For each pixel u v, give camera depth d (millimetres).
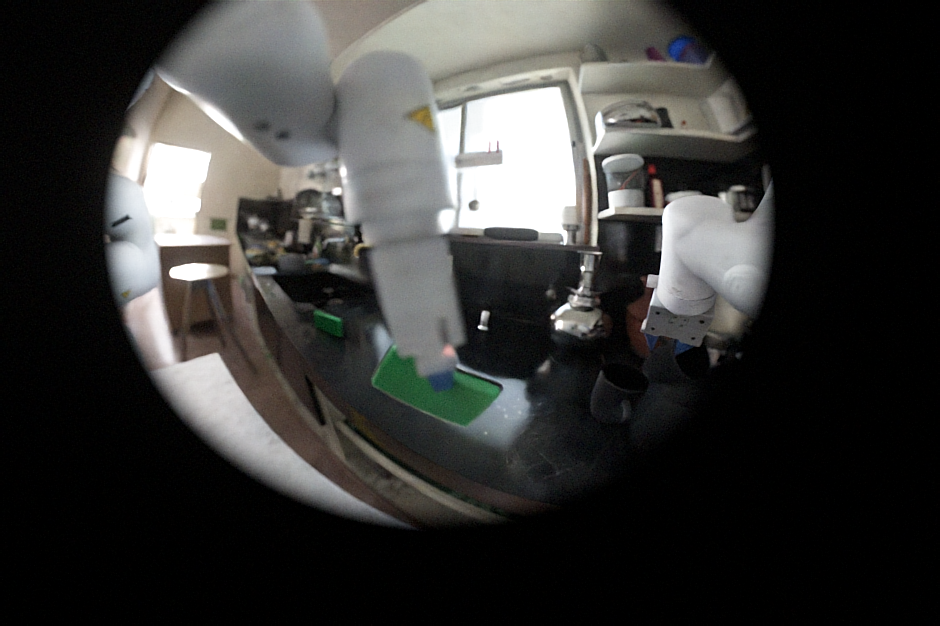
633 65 314
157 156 940
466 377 118
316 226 1476
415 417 201
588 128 548
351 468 268
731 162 216
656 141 338
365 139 87
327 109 91
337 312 558
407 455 142
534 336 482
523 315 617
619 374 184
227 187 1814
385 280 82
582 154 627
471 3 413
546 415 188
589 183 577
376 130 87
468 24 523
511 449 133
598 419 143
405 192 89
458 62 773
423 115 96
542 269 606
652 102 390
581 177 636
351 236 1172
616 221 486
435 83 946
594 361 310
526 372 318
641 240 433
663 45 278
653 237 410
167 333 475
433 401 113
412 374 121
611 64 355
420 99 96
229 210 1872
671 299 112
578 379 262
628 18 260
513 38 563
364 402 218
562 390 242
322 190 1484
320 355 320
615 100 475
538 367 331
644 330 158
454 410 109
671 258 110
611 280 475
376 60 85
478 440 156
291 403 523
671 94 333
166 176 1416
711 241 63
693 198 94
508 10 420
